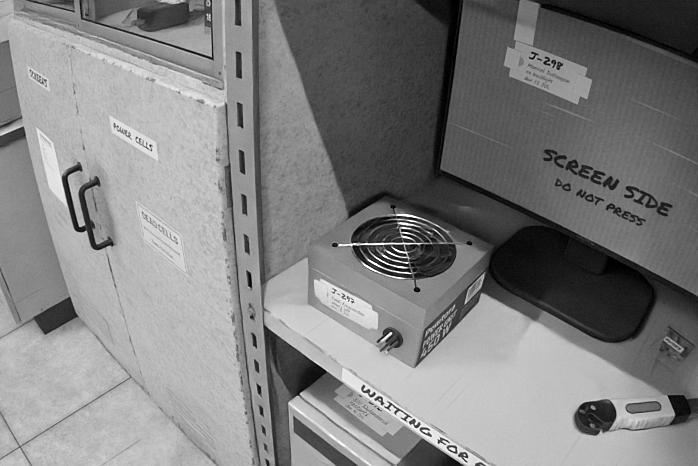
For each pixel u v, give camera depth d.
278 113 0.582
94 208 0.892
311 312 0.634
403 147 0.808
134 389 1.305
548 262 0.714
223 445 0.960
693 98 0.470
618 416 0.496
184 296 0.762
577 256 0.704
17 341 1.383
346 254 0.584
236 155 0.535
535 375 0.570
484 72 0.632
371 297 0.565
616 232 0.600
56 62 0.771
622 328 0.615
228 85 0.496
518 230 0.793
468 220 0.806
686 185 0.514
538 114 0.608
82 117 0.771
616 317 0.630
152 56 0.594
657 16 0.589
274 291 0.659
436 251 0.616
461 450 0.501
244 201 0.586
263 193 0.622
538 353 0.596
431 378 0.563
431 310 0.534
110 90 0.663
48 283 1.364
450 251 0.612
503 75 0.616
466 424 0.516
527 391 0.551
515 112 0.628
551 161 0.623
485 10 0.592
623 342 0.612
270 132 0.586
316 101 0.620
